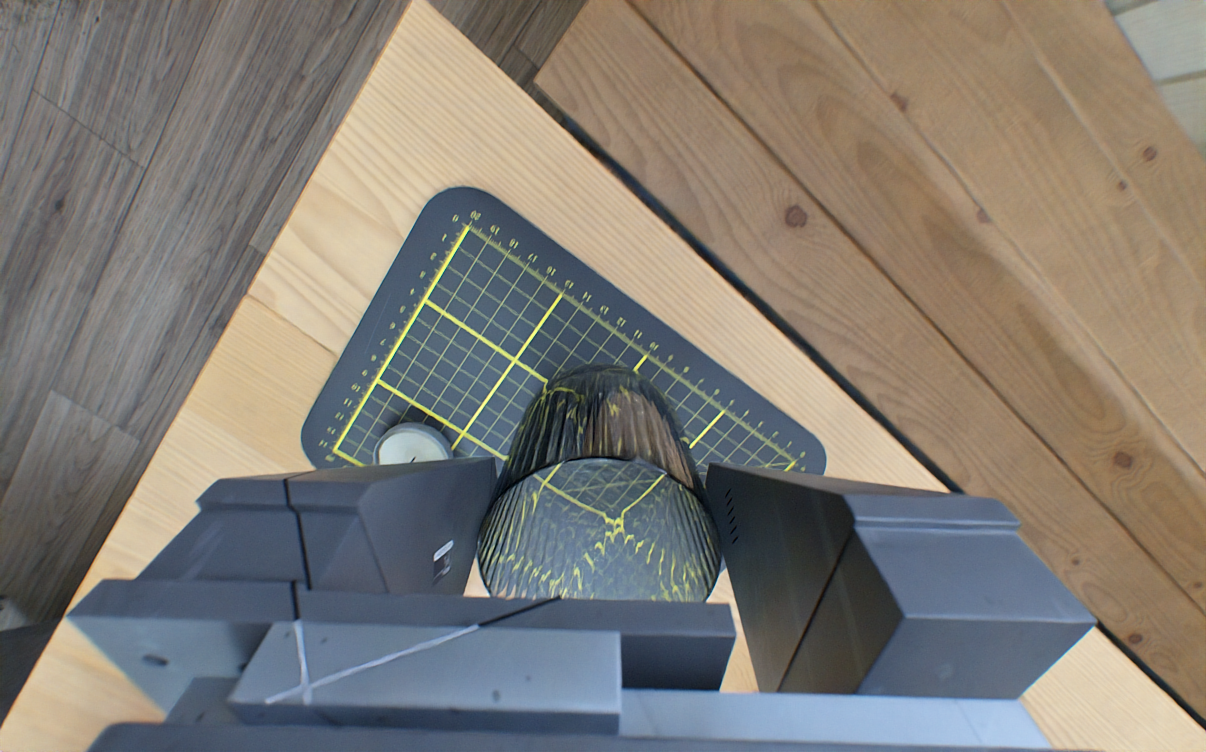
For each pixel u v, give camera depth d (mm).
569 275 209
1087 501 608
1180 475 591
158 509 266
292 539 67
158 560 64
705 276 211
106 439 1101
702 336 222
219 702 51
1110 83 436
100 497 1164
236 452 249
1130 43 427
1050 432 571
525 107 188
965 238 489
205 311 982
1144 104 442
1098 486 599
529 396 231
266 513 71
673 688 59
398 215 204
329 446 243
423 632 52
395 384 230
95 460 1123
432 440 233
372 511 75
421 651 51
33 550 1230
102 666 314
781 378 229
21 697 326
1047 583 63
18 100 841
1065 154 458
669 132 456
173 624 54
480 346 222
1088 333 526
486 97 186
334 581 65
